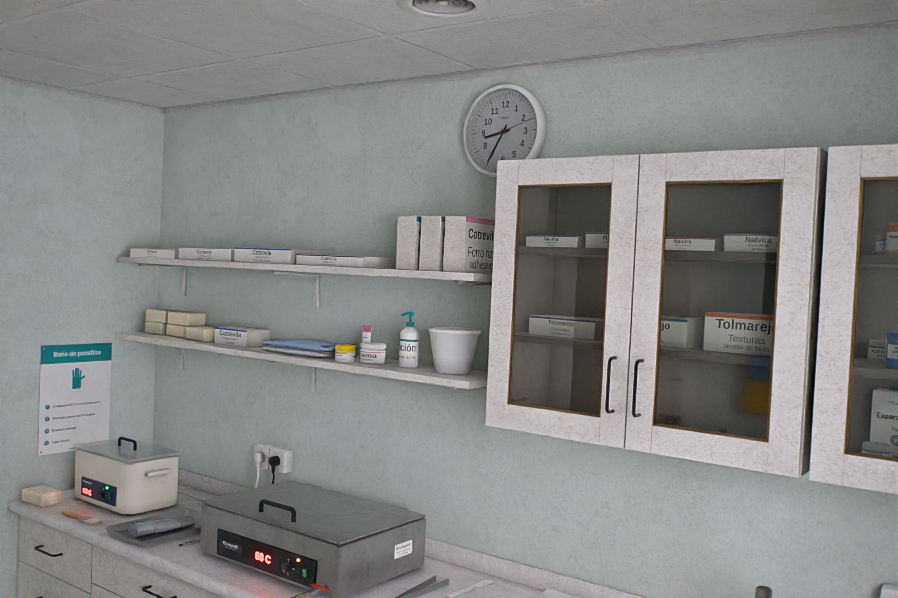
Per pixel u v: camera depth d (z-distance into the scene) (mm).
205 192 3498
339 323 3060
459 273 2433
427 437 2828
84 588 2968
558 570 2541
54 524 3008
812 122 2127
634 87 2405
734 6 1959
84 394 3432
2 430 3177
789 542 2155
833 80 2098
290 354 2909
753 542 2208
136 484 3080
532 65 2596
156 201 3654
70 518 3022
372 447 2968
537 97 2588
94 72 2988
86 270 3414
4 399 3177
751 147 2215
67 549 3032
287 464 3177
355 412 3014
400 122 2899
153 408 3698
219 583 2496
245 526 2588
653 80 2372
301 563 2437
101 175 3443
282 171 3234
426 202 2834
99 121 3422
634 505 2401
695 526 2298
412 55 2557
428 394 2826
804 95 2138
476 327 2716
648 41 2280
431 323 2820
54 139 3277
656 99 2367
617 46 2350
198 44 2537
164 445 3653
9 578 3226
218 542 2649
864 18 1995
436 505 2806
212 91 3240
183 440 3578
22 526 3215
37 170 3231
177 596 2663
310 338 3145
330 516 2608
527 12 2083
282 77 2942
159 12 2221
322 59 2658
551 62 2555
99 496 3115
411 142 2871
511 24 2190
